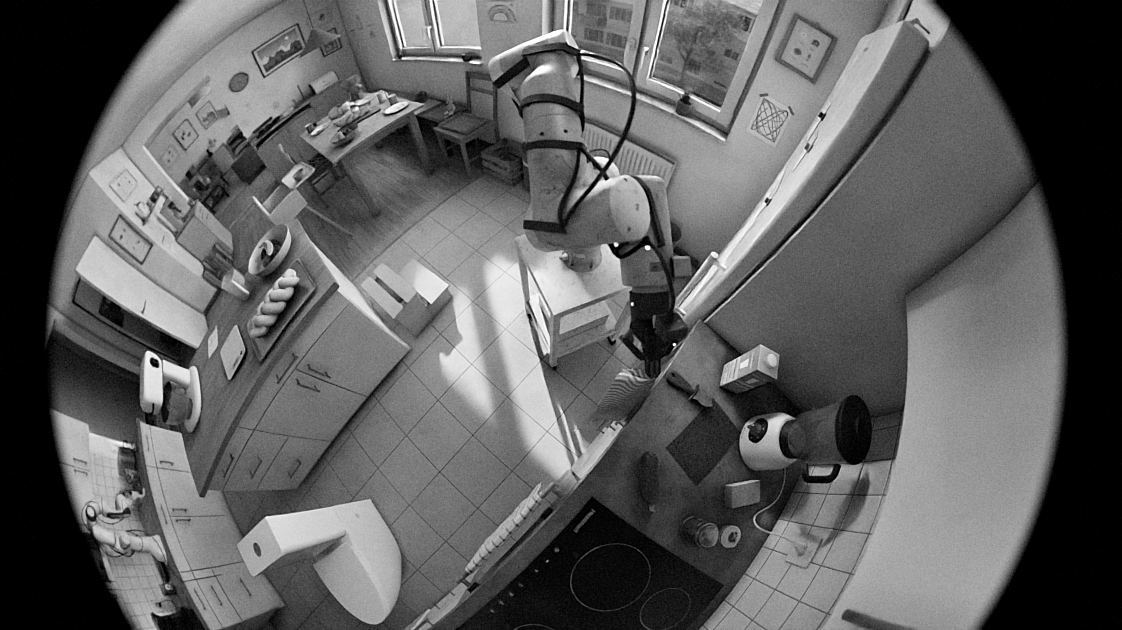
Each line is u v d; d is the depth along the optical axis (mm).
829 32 289
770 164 1037
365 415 1566
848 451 349
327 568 865
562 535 622
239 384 700
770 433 593
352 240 2038
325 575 847
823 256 399
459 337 1762
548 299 1041
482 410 1616
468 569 723
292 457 1109
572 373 1706
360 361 1275
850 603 109
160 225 833
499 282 1901
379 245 2011
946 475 85
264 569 506
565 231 434
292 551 613
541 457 1538
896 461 175
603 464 692
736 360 717
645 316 494
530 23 1079
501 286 1891
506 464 1518
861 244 312
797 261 458
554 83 370
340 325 1031
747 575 551
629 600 555
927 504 94
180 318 1234
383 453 1495
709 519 637
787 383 720
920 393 178
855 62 183
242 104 1229
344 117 1494
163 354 1236
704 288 936
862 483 404
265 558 525
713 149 1213
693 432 721
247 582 770
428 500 1421
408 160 2414
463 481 1473
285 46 1108
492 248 1998
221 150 2521
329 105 2177
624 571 587
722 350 805
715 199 1462
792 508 599
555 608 547
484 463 1514
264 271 796
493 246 2004
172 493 589
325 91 1967
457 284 1891
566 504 655
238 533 1067
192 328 1397
